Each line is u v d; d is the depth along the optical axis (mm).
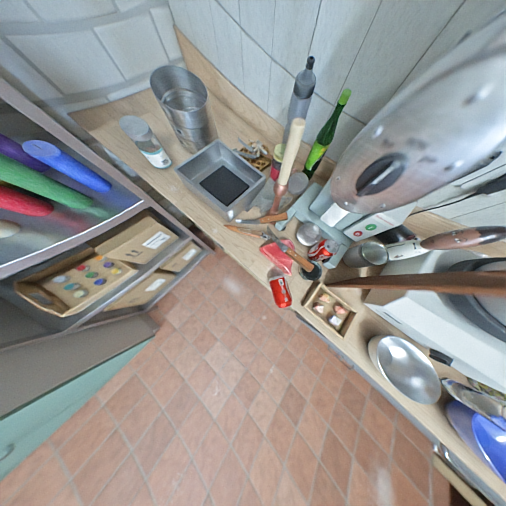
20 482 953
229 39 515
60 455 970
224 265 1338
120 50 567
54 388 628
